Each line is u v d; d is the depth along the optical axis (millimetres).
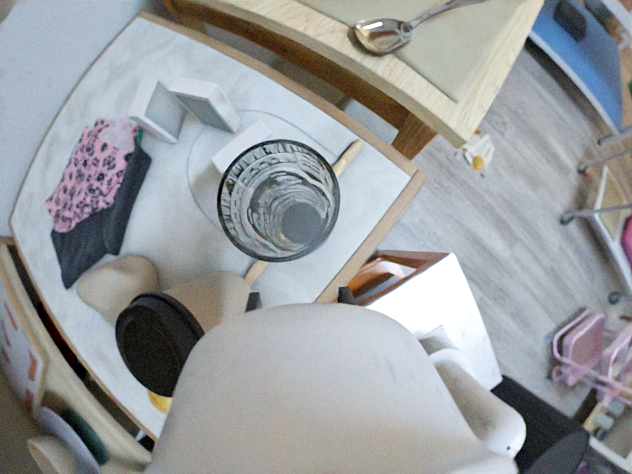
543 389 977
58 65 278
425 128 285
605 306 969
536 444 478
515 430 170
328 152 302
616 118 790
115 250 298
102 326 308
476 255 1043
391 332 58
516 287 1024
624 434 533
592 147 1021
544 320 1003
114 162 285
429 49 221
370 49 214
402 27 212
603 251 990
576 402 943
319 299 296
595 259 993
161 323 147
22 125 278
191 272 304
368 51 225
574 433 413
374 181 298
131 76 325
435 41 221
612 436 620
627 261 772
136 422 299
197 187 308
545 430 503
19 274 434
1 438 174
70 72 315
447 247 1052
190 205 308
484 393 247
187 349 152
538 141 1047
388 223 297
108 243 300
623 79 1006
